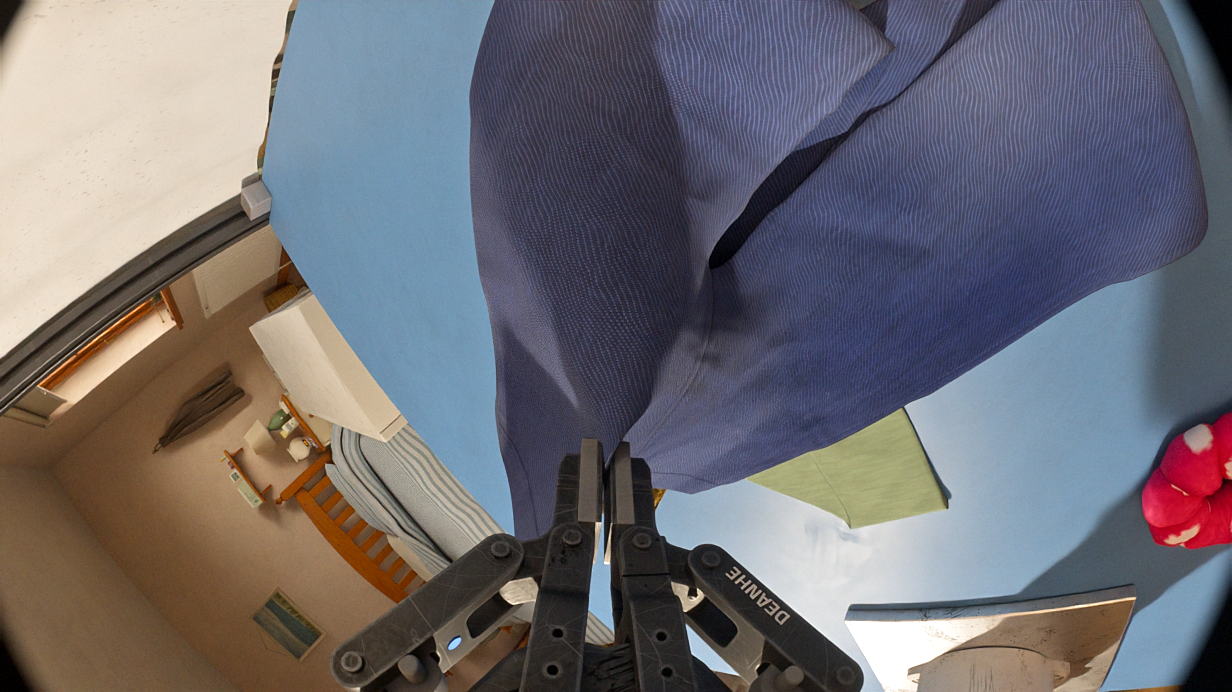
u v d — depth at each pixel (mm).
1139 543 157
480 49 152
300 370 1050
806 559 354
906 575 300
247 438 2498
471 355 440
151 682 1137
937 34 118
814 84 131
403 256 409
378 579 2903
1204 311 95
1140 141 82
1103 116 89
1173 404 120
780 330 225
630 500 130
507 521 678
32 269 226
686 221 159
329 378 903
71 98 165
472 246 347
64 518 1363
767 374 236
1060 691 244
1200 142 71
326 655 2476
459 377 480
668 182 153
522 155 147
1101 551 180
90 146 220
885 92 145
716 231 179
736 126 154
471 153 164
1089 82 86
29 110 136
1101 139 95
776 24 119
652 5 128
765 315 217
